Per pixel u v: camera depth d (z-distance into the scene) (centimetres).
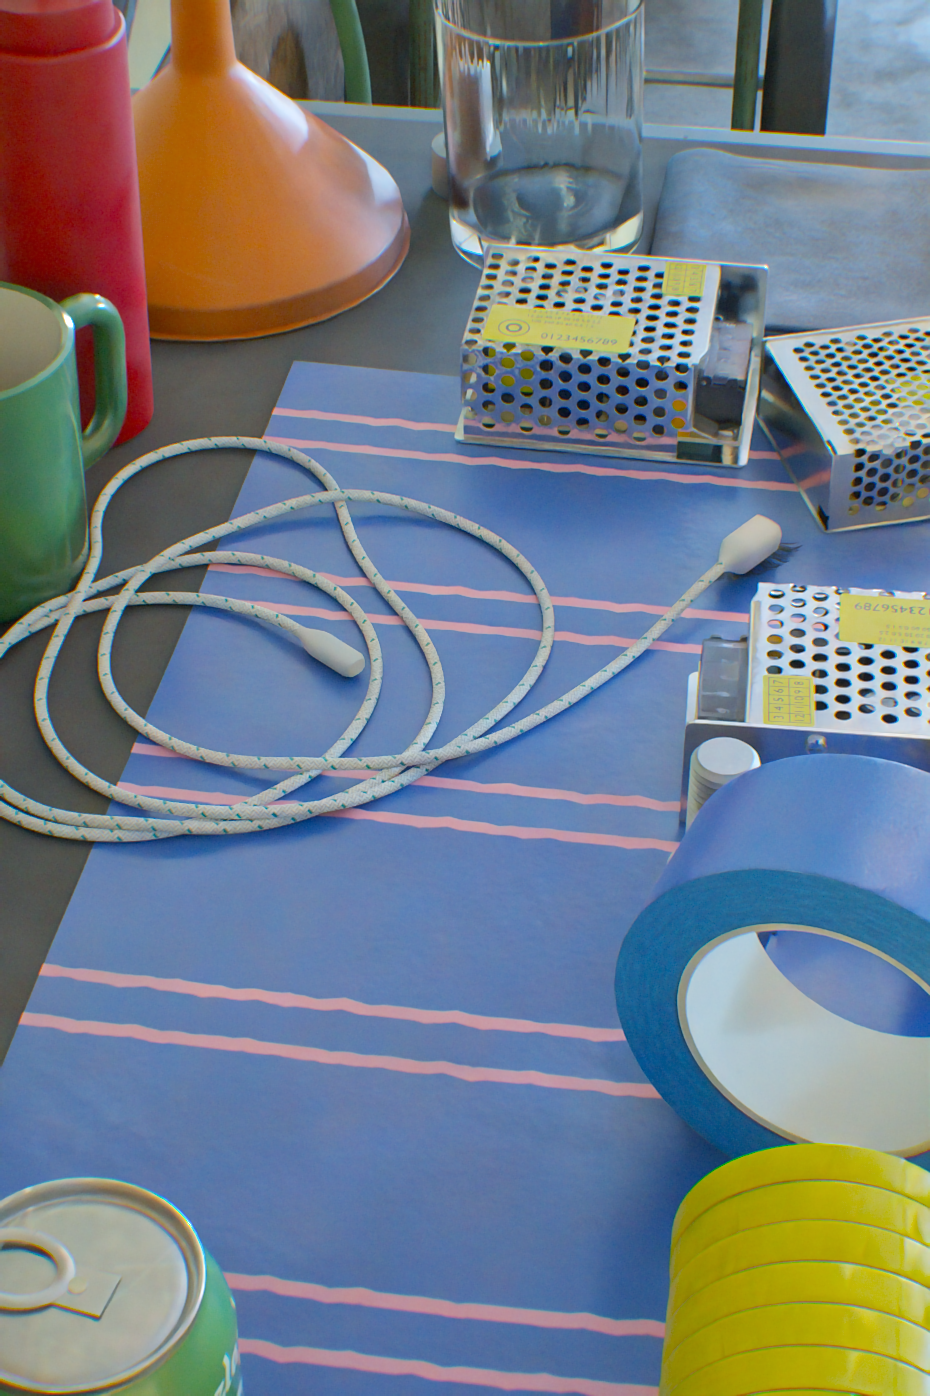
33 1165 72.1
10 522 87.9
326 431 99.9
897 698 80.9
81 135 90.6
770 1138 70.6
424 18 271.1
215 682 88.3
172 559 93.1
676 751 85.5
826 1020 73.3
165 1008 76.7
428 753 84.2
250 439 98.8
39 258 93.4
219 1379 54.3
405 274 109.1
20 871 81.3
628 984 69.4
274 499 96.5
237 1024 76.2
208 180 104.8
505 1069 74.9
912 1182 62.4
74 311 91.0
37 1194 56.1
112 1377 52.3
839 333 98.7
